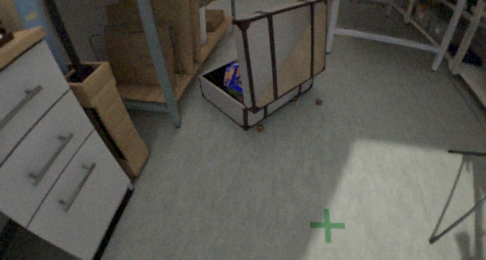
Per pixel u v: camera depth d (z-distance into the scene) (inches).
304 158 40.23
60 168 20.64
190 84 58.05
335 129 44.87
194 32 49.87
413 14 90.30
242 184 37.13
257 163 39.98
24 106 15.82
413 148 40.10
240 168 39.39
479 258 23.00
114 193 30.28
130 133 34.68
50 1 19.16
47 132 18.72
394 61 64.98
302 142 42.89
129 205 34.62
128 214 33.47
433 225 28.73
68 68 29.02
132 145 35.53
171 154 42.09
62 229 20.72
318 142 42.69
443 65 64.53
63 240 20.73
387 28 86.33
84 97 25.08
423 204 31.57
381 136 42.88
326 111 48.78
